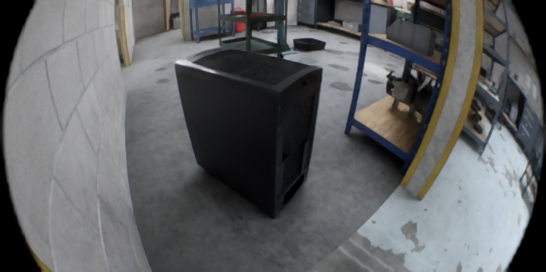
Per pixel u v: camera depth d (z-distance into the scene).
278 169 0.610
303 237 0.682
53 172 0.184
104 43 0.851
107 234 0.341
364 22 0.805
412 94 0.946
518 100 0.966
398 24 0.727
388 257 0.566
